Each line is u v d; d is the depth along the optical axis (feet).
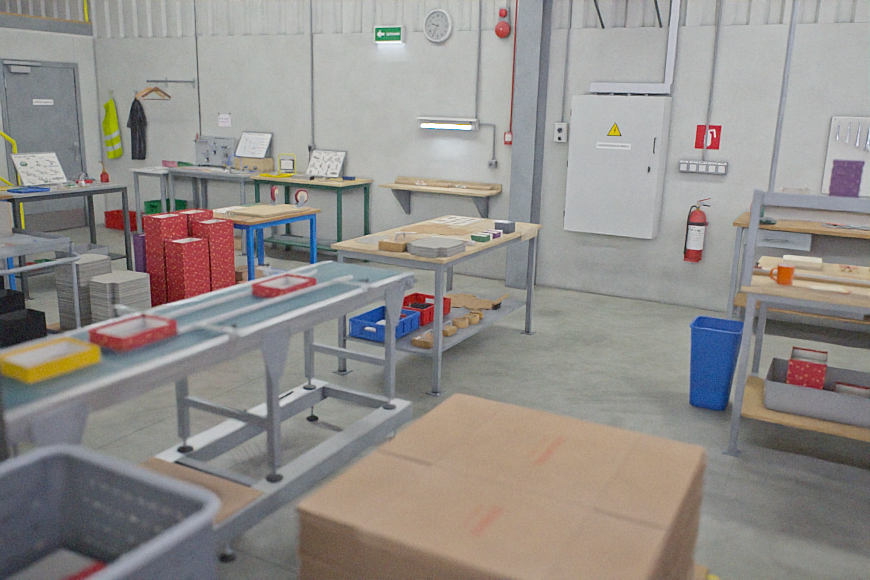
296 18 27.229
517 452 8.213
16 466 6.560
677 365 17.414
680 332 19.970
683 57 21.213
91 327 9.467
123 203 23.906
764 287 12.204
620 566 6.228
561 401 15.128
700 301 22.321
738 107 20.794
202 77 29.789
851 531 10.720
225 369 16.402
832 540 10.483
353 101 26.680
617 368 17.110
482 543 6.503
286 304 10.712
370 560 6.725
